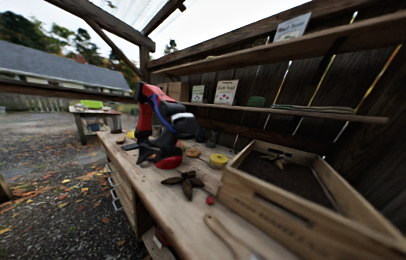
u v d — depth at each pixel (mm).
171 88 803
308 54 396
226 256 184
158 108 333
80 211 798
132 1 855
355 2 341
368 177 329
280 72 515
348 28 273
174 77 1011
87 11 801
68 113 4492
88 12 806
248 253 184
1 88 669
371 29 266
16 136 1894
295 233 190
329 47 347
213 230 215
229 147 763
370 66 363
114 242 647
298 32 365
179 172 408
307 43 339
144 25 1099
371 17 348
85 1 780
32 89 750
